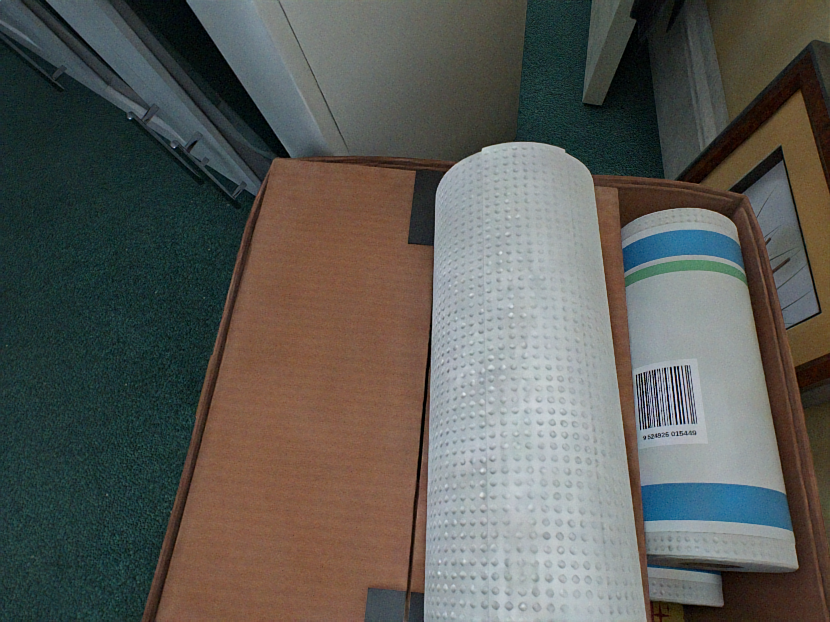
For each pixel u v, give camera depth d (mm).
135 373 902
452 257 348
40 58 1197
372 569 352
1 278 970
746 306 440
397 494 371
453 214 361
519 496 266
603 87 1122
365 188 477
